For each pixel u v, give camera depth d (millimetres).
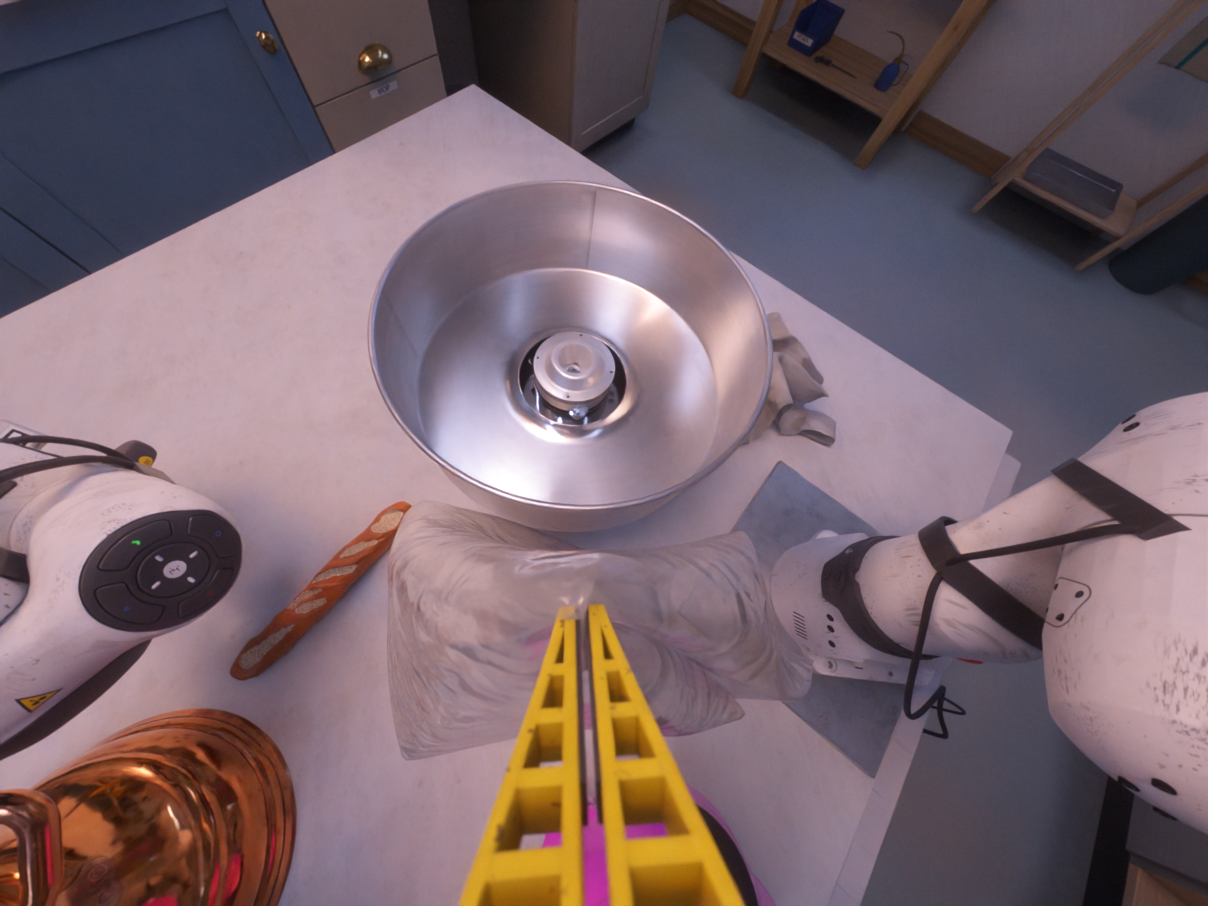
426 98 1154
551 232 404
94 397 544
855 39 2178
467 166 788
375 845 402
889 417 662
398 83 1076
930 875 1020
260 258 656
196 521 243
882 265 1859
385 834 406
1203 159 1741
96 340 575
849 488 605
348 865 395
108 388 550
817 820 446
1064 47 1795
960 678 1205
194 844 334
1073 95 1862
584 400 354
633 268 431
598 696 77
